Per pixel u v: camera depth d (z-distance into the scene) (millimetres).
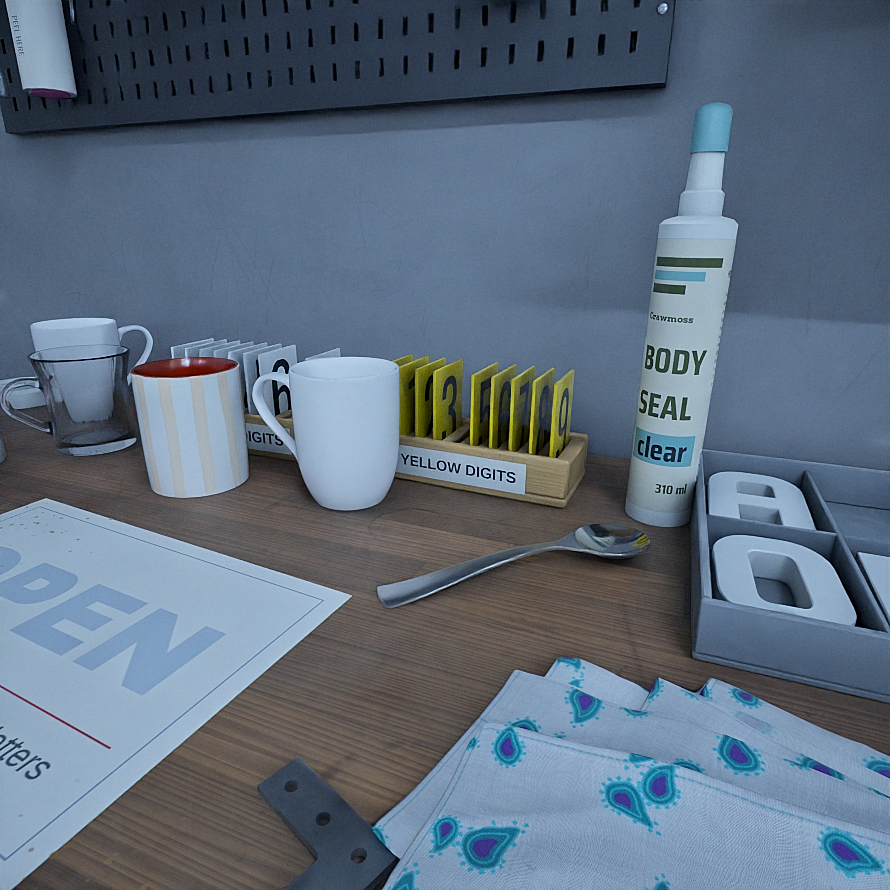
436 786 230
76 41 671
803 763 232
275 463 566
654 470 438
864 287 484
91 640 317
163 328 774
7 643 315
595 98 513
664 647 317
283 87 598
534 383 464
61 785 234
